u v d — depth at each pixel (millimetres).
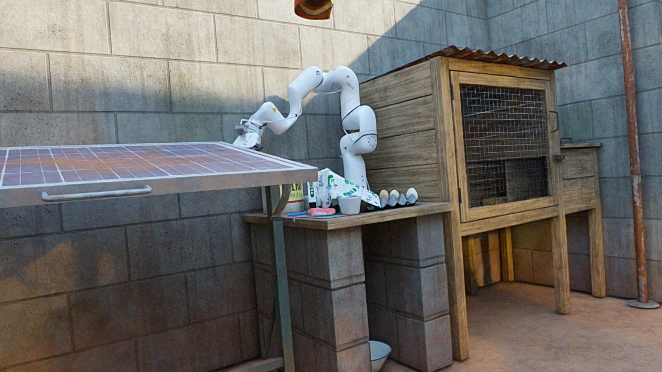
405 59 2479
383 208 1633
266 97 2004
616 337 1849
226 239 1882
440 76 1722
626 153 2270
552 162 2129
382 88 2001
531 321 2128
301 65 2109
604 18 2305
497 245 2878
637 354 1672
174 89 1781
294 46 2091
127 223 1670
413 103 1851
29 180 878
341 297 1442
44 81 1534
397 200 1701
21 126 1494
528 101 2052
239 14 1943
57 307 1536
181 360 1763
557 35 2519
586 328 1978
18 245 1479
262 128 1855
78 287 1574
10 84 1479
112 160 1161
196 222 1814
